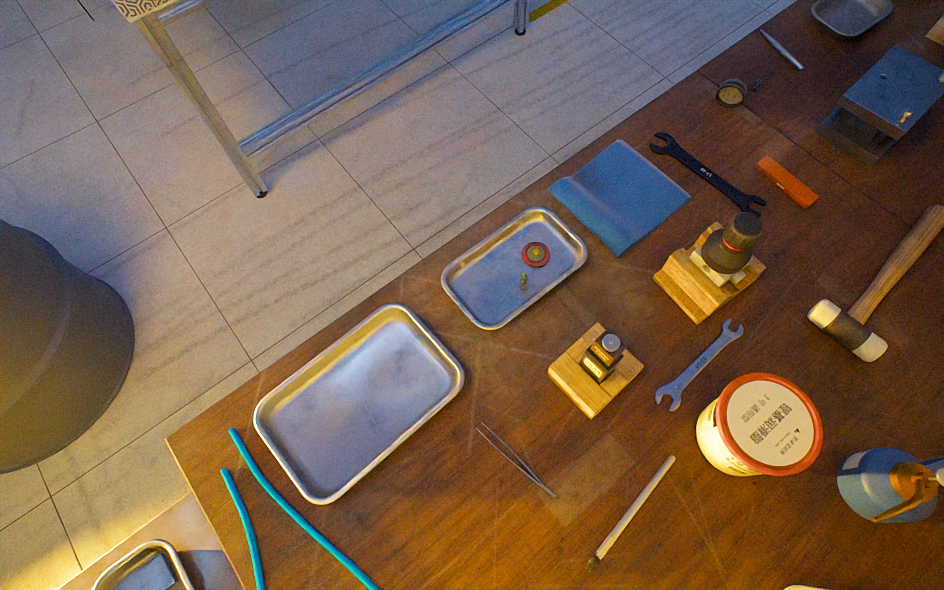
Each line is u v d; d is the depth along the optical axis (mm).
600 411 681
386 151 1932
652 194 814
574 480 645
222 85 2078
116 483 1451
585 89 2053
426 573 604
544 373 703
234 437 662
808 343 717
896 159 847
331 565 608
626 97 2034
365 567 607
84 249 1766
